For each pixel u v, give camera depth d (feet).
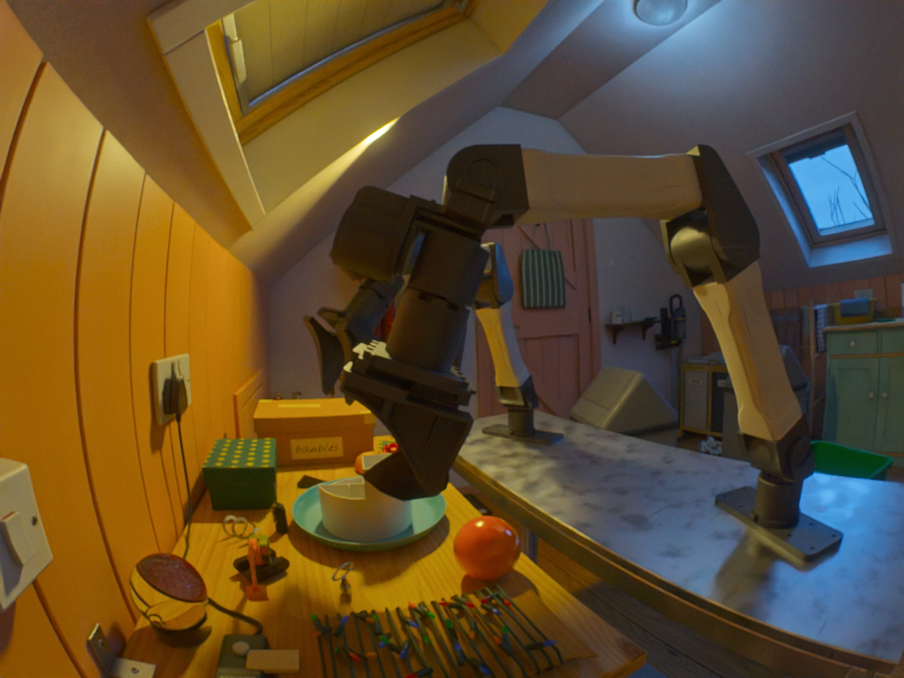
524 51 4.748
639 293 9.142
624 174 1.050
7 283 0.446
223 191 1.950
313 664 0.621
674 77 6.046
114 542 0.681
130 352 1.099
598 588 3.492
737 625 0.608
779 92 4.750
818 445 3.181
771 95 4.904
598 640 0.757
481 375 7.137
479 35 3.918
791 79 4.418
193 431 1.732
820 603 0.490
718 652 1.889
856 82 3.520
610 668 0.626
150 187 1.257
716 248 0.999
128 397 1.029
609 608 3.067
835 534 0.723
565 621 0.876
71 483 0.573
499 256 2.553
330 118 3.139
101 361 0.866
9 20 0.293
